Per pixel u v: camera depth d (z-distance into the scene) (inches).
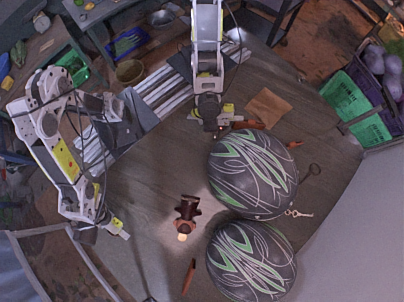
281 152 15.74
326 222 22.54
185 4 73.89
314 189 24.56
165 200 24.29
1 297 11.09
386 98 15.51
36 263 47.90
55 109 10.67
